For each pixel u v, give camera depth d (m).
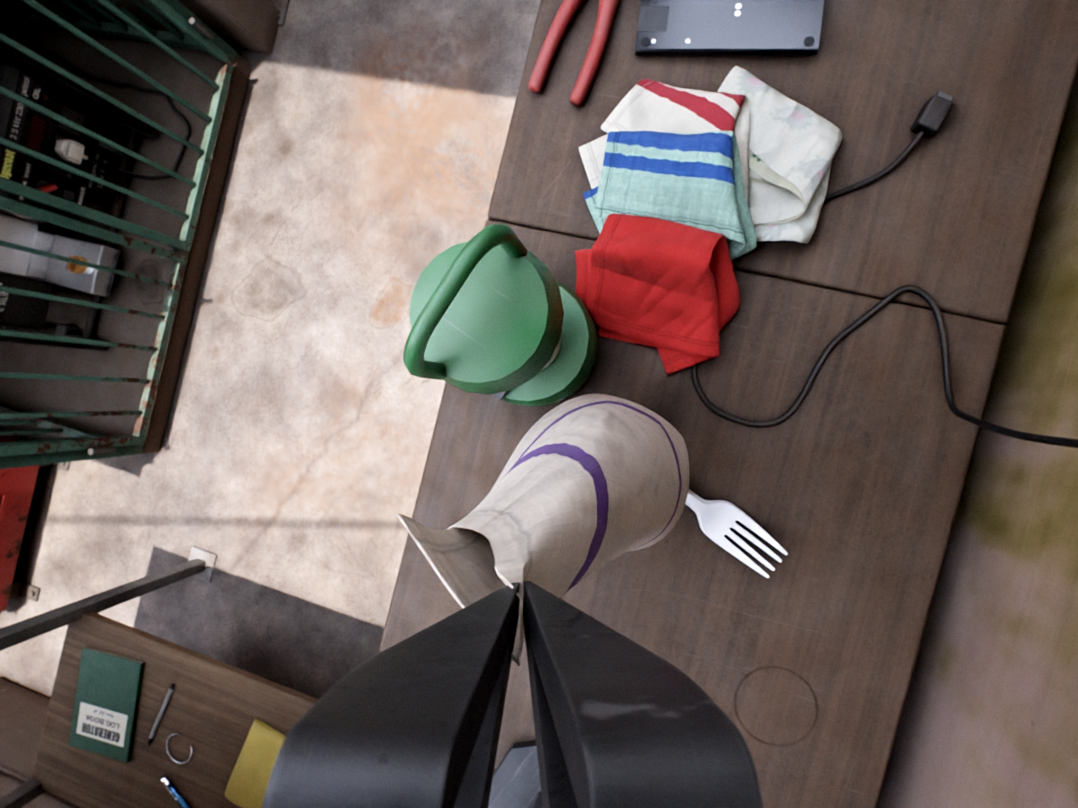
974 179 0.434
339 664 1.430
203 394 1.516
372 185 1.443
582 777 0.063
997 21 0.434
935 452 0.435
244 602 1.481
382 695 0.072
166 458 1.532
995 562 0.414
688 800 0.059
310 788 0.058
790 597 0.451
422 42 1.427
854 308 0.447
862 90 0.450
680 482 0.368
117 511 1.556
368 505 1.426
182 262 1.427
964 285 0.434
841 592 0.444
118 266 1.502
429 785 0.059
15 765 1.346
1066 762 0.317
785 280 0.458
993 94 0.433
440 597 0.502
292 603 1.457
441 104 1.415
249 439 1.489
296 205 1.480
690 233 0.429
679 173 0.438
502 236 0.257
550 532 0.159
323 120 1.471
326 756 0.060
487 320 0.291
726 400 0.463
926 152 0.441
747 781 0.060
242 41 1.467
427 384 1.405
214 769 1.105
